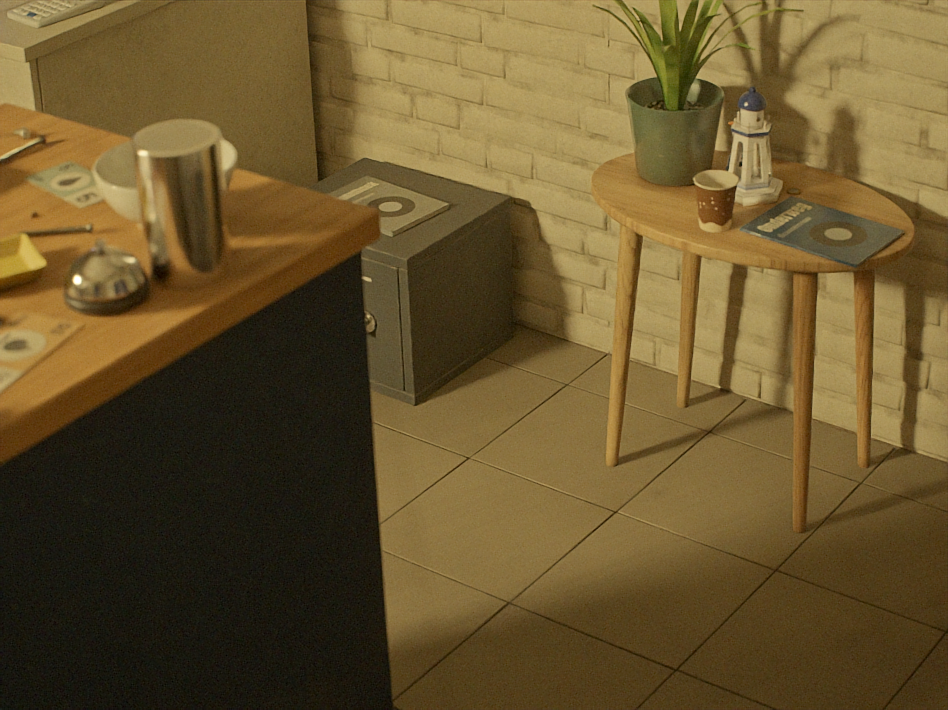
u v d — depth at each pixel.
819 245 2.899
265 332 1.926
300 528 2.067
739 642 2.869
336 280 1.998
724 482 3.253
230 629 2.014
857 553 3.057
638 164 3.127
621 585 3.007
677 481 3.260
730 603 2.956
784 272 3.320
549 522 3.167
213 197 1.828
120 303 1.814
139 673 1.909
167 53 3.416
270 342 1.937
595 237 3.549
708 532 3.125
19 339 1.780
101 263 1.813
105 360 1.742
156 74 3.408
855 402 3.352
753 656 2.837
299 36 3.700
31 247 1.911
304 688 2.158
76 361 1.742
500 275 3.615
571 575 3.035
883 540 3.085
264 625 2.062
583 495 3.233
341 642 2.194
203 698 2.008
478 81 3.560
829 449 3.331
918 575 2.997
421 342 3.463
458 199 3.565
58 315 1.822
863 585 2.981
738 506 3.188
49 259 1.930
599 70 3.379
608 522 3.160
